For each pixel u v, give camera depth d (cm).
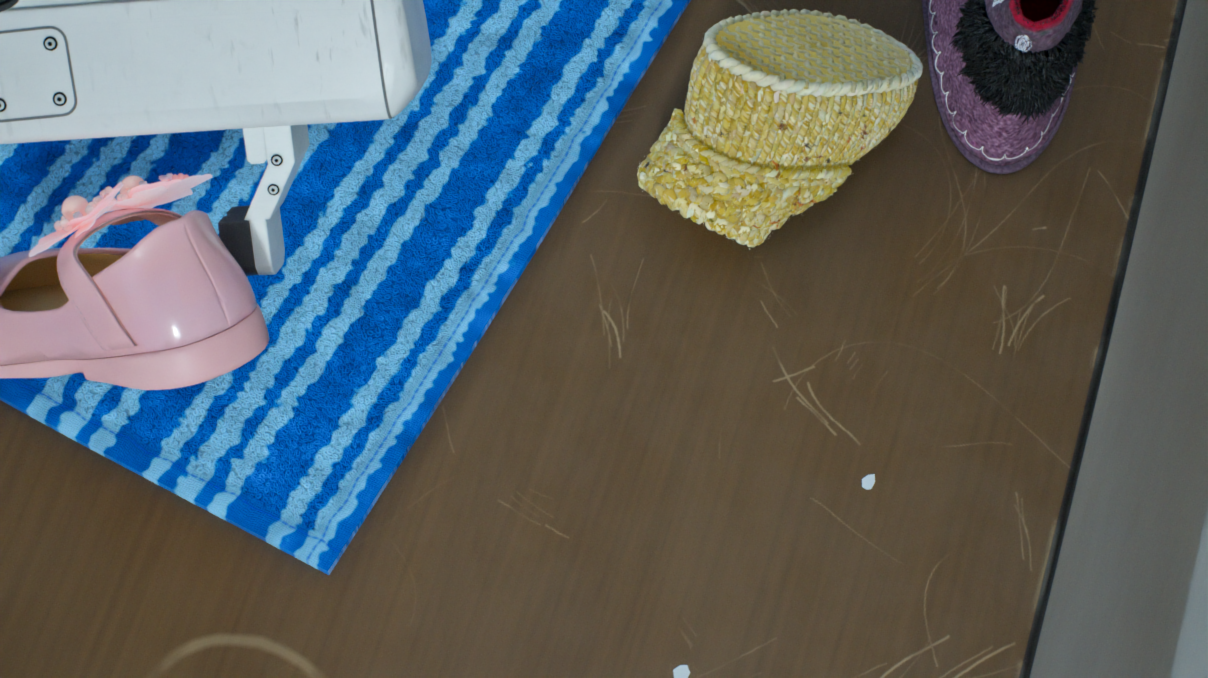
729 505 77.3
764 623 75.6
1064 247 81.3
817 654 75.2
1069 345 79.8
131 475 77.7
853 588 76.1
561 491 77.5
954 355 79.6
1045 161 82.8
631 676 74.9
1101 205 82.0
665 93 83.9
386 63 65.9
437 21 84.7
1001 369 79.4
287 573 76.3
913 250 81.3
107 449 77.7
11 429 78.4
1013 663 75.1
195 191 81.7
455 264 80.5
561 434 78.4
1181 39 138.9
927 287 80.7
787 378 79.2
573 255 81.2
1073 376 79.3
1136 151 82.9
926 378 79.2
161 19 66.2
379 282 80.3
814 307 80.3
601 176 82.5
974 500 77.4
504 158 82.3
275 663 75.0
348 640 75.4
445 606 75.9
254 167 82.1
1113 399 121.8
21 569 76.3
